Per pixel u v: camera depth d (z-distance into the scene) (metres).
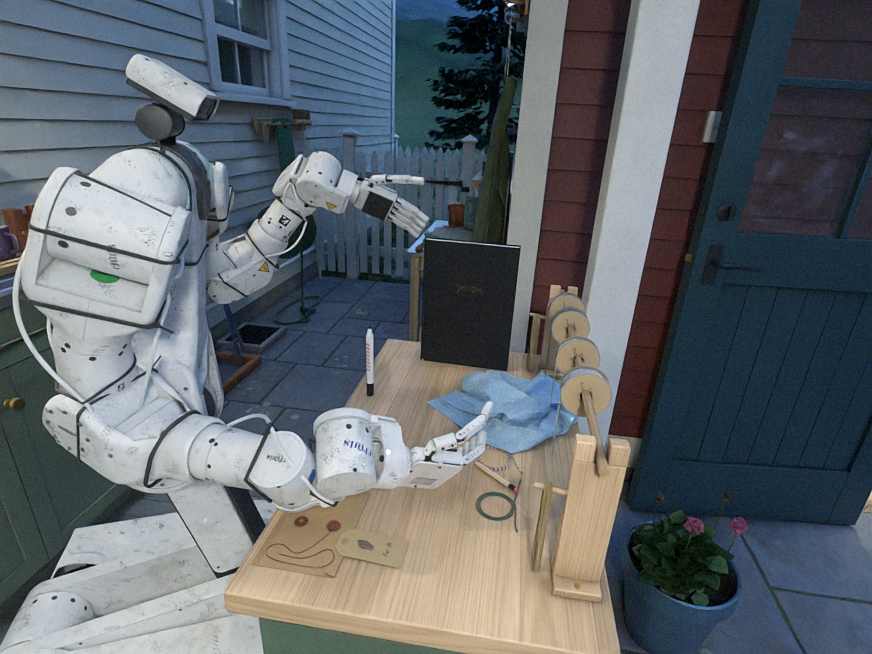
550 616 0.598
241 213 3.222
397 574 0.642
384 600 0.606
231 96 2.893
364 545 0.679
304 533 0.693
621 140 1.127
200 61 2.662
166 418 0.688
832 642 1.450
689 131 1.570
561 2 1.474
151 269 0.576
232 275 1.144
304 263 4.244
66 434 0.652
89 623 0.972
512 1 1.614
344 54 4.693
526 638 0.571
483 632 0.575
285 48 3.527
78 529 1.210
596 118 1.595
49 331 0.832
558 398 1.080
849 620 1.520
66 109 1.917
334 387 2.666
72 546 1.163
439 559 0.668
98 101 2.061
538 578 0.648
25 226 1.709
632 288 1.252
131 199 0.568
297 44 3.743
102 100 2.080
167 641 0.968
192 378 0.805
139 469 0.660
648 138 1.118
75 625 0.972
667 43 1.045
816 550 1.776
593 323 1.302
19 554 1.353
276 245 1.177
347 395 2.595
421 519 0.733
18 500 1.326
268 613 0.608
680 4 1.016
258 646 0.968
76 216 0.534
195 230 0.758
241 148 3.143
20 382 1.298
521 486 0.813
